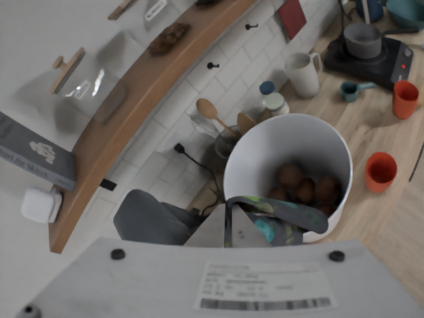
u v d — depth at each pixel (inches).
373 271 2.00
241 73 26.72
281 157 21.43
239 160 18.51
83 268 2.30
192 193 32.58
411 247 33.67
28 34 10.70
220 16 12.66
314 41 32.16
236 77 26.59
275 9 23.99
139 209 17.33
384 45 21.70
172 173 28.28
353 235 18.64
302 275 2.25
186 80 22.74
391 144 19.45
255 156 19.73
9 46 9.96
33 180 17.10
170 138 25.29
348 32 24.16
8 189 15.26
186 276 2.39
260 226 7.79
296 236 9.37
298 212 8.65
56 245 13.29
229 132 27.15
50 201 13.23
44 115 15.40
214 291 2.11
